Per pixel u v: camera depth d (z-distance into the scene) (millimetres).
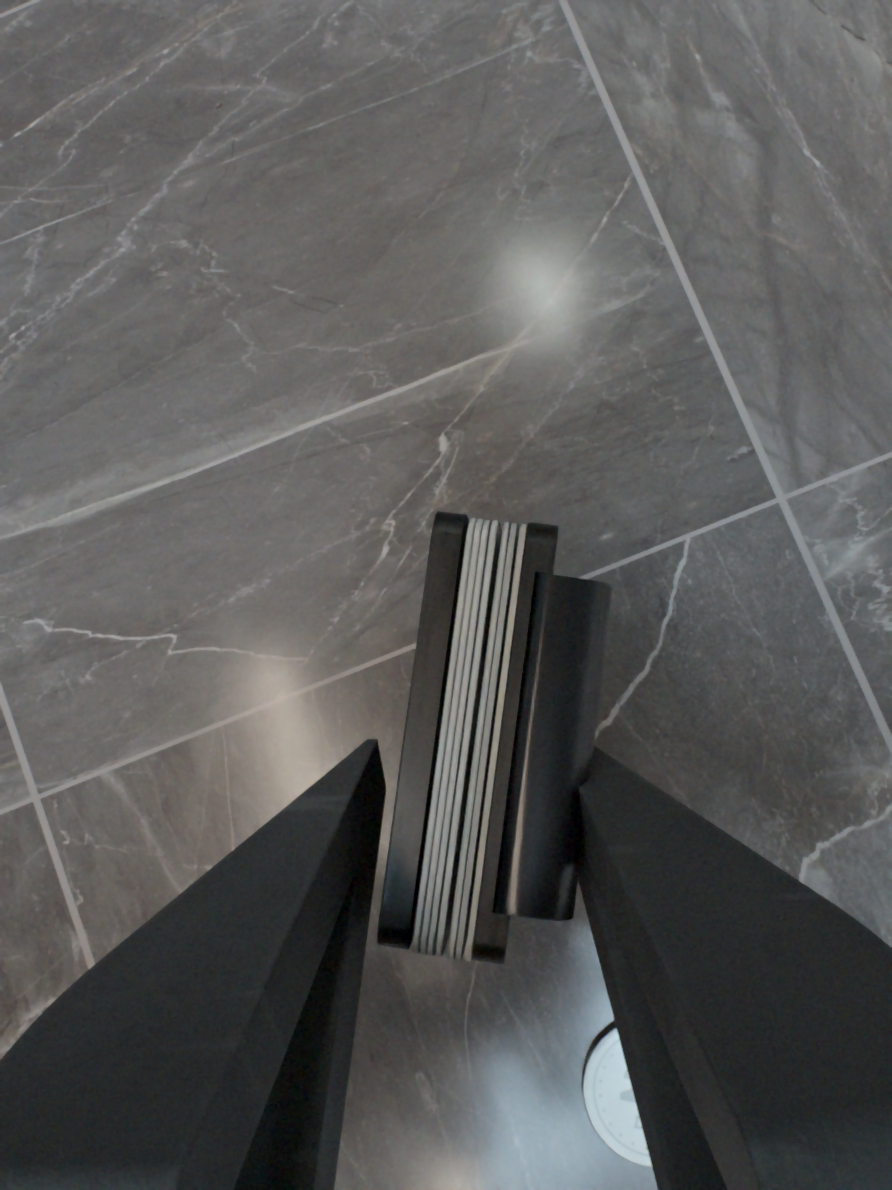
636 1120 190
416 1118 196
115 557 211
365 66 216
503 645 125
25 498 214
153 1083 75
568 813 114
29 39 223
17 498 214
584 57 212
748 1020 75
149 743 207
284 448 210
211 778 205
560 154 211
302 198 215
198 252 216
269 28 219
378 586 206
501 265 210
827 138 207
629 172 209
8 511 214
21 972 205
